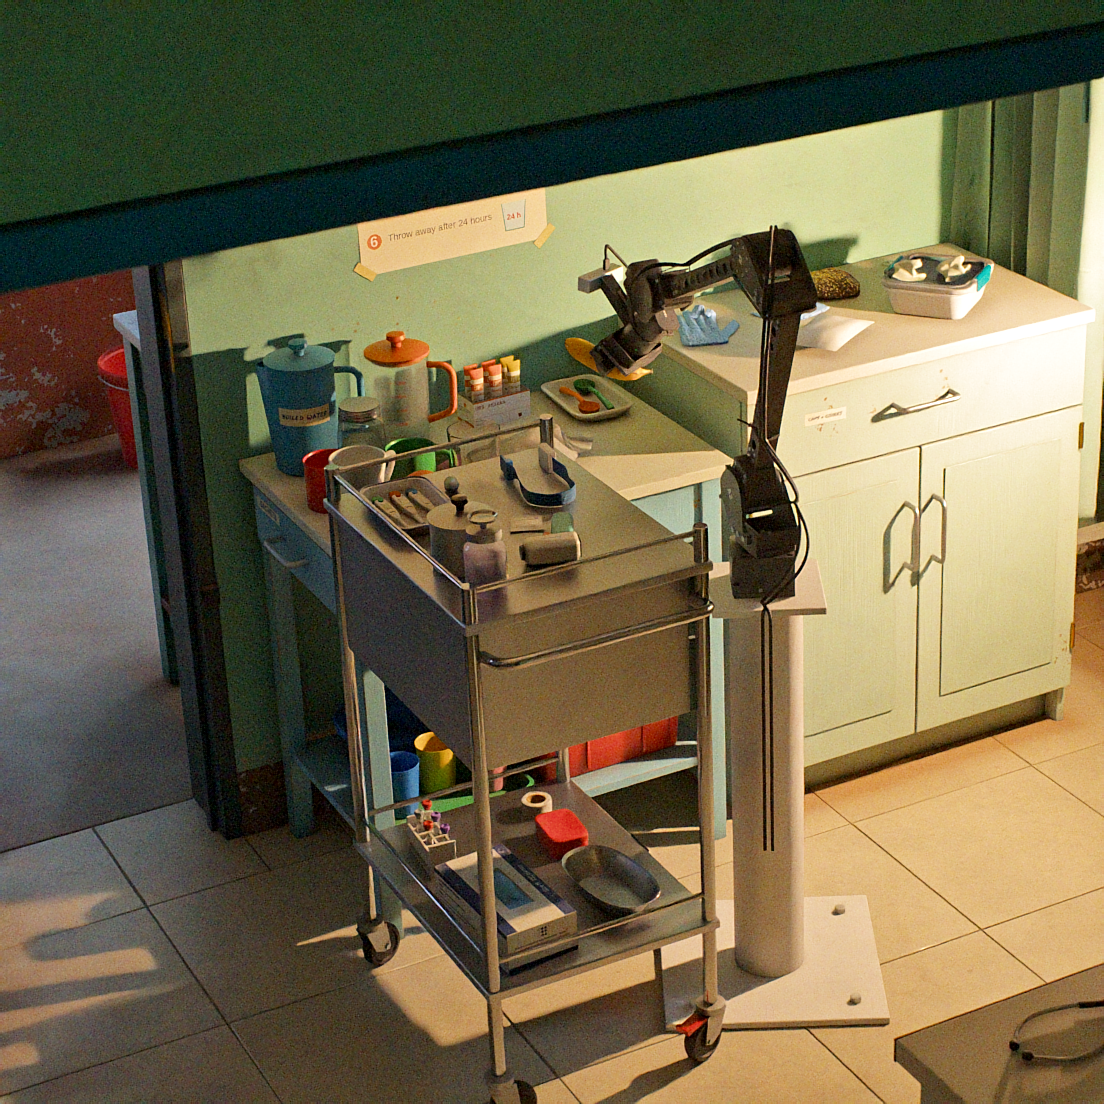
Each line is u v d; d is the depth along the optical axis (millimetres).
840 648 4693
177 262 4325
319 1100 4061
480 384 4563
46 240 1329
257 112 1369
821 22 1511
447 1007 4272
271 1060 4162
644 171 4677
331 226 1400
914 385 4559
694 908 4051
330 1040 4204
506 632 3676
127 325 5026
